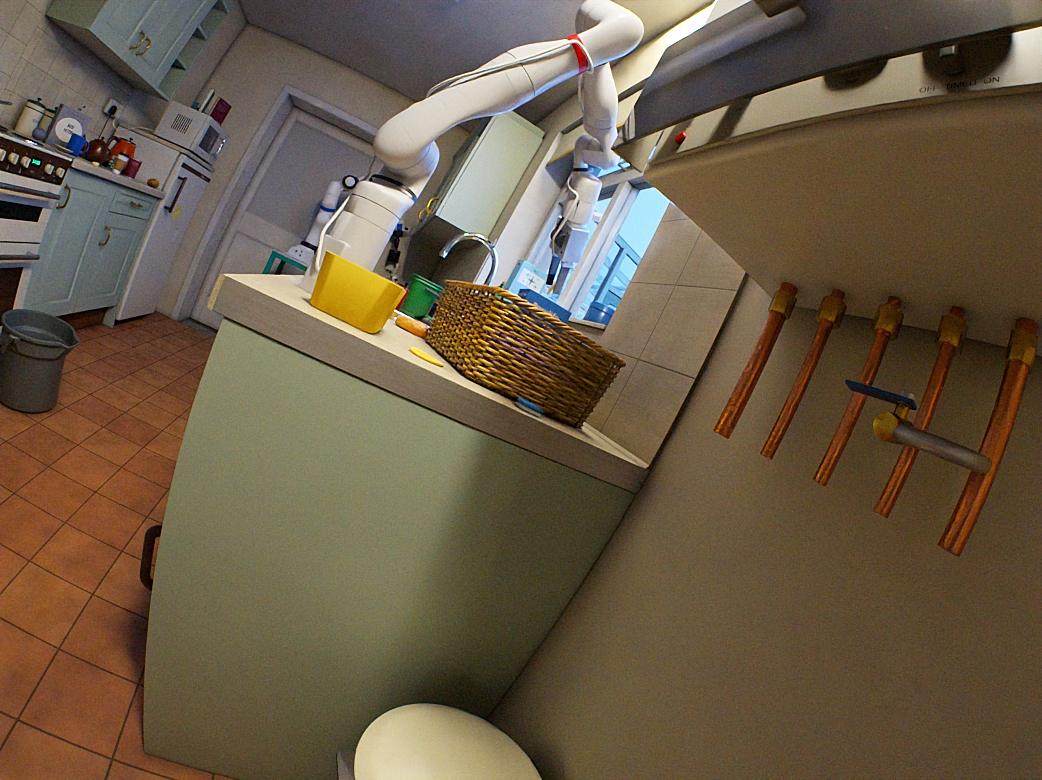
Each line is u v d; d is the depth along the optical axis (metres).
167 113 1.873
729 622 0.418
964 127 0.129
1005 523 0.212
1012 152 0.115
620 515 0.636
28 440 0.912
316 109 2.858
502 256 2.085
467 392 0.507
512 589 0.608
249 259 3.209
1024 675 0.147
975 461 0.183
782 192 0.304
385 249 3.308
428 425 0.503
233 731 0.523
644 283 0.827
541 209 2.081
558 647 0.628
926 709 0.203
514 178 2.235
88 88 1.297
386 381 0.473
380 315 0.522
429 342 0.816
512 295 0.560
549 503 0.587
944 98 0.132
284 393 0.440
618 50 0.596
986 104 0.111
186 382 2.073
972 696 0.176
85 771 0.360
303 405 0.450
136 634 0.705
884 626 0.275
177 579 0.442
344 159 3.249
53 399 1.109
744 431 0.514
